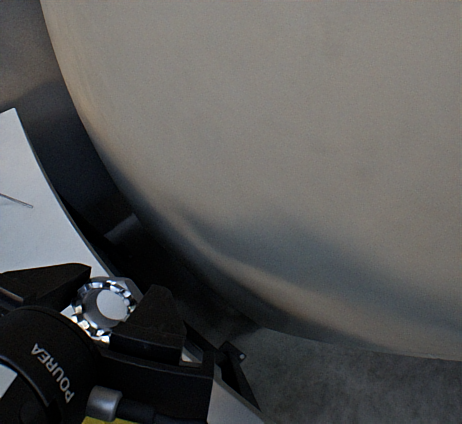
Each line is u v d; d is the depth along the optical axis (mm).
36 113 469
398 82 57
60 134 534
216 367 398
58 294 86
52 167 535
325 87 71
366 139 68
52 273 100
